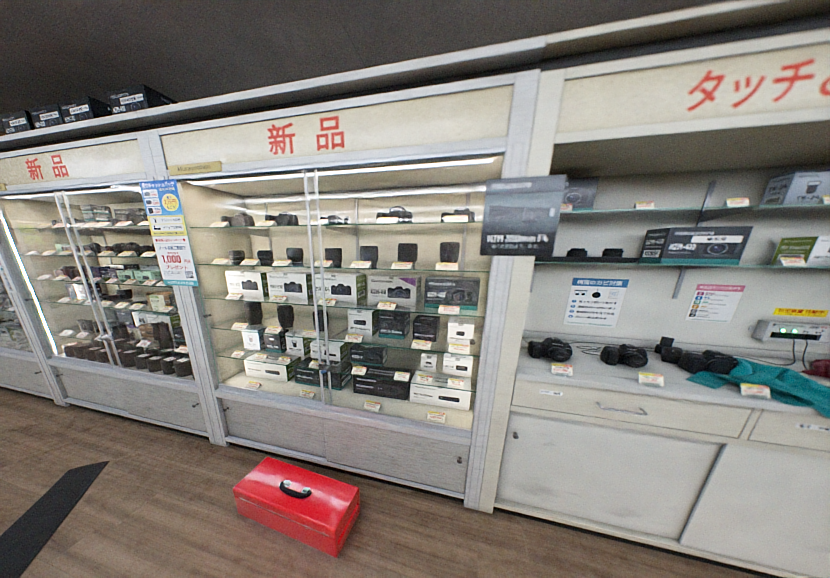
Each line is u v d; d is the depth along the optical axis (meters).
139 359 1.560
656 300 1.094
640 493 0.930
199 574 0.886
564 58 0.674
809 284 0.957
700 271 1.030
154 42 0.998
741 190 0.936
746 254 0.980
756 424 0.756
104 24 0.920
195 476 1.269
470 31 0.937
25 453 1.403
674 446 0.856
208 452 1.420
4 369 1.927
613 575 0.892
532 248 0.779
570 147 0.726
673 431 0.820
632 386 0.804
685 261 0.894
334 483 1.078
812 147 0.728
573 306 1.183
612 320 1.157
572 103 0.673
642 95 0.635
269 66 1.123
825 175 0.788
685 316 1.083
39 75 1.193
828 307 0.960
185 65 1.121
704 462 0.845
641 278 1.087
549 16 0.875
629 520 0.969
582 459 0.952
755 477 0.803
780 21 0.566
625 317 1.142
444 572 0.897
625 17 0.877
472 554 0.951
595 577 0.886
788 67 0.563
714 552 0.902
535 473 1.019
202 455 1.399
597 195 1.049
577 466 0.964
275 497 1.015
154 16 0.886
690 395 0.766
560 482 1.001
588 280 1.139
